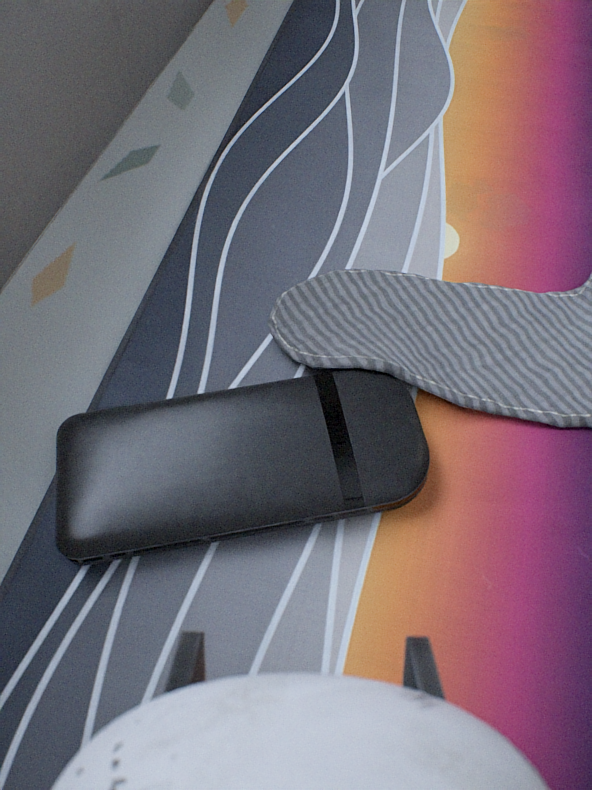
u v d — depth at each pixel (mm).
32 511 230
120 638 204
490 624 204
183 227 301
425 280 274
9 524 228
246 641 203
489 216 301
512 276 281
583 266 283
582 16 393
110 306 280
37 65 427
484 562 215
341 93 354
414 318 263
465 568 214
